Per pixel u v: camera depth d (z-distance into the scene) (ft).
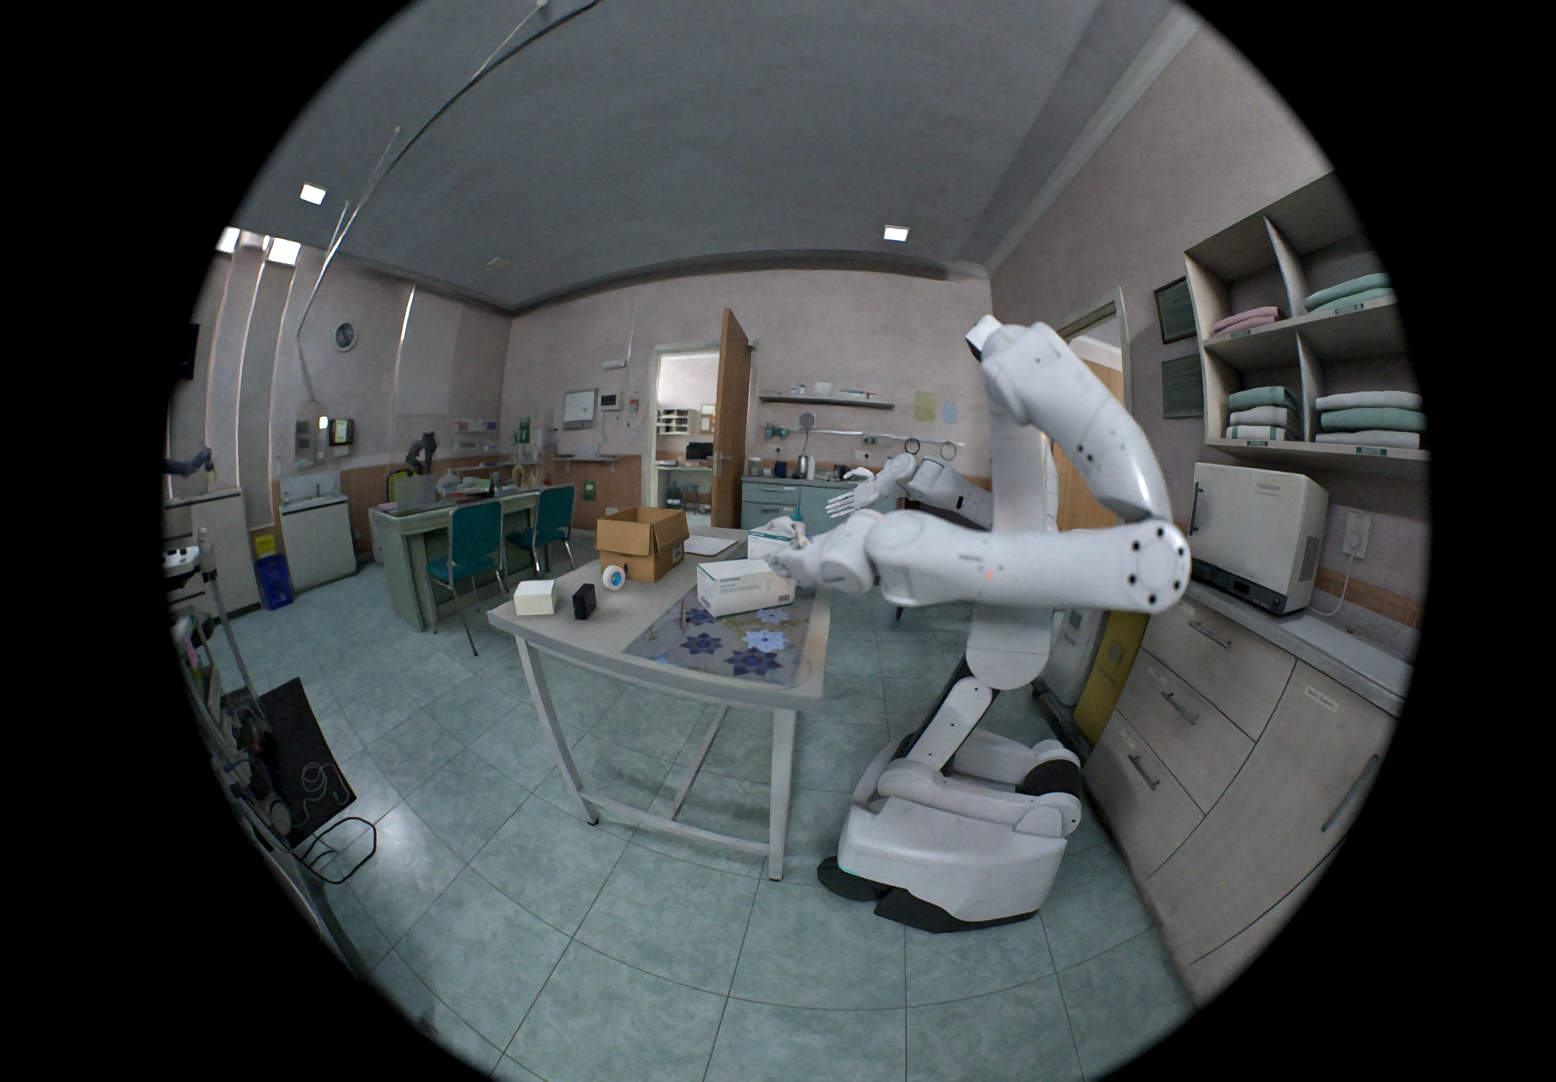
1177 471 3.131
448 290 7.989
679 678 1.684
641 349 11.821
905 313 10.580
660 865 2.130
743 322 11.270
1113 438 0.862
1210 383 1.816
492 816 1.893
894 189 5.752
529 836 1.899
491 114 1.766
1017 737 3.977
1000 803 1.725
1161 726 1.728
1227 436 1.722
